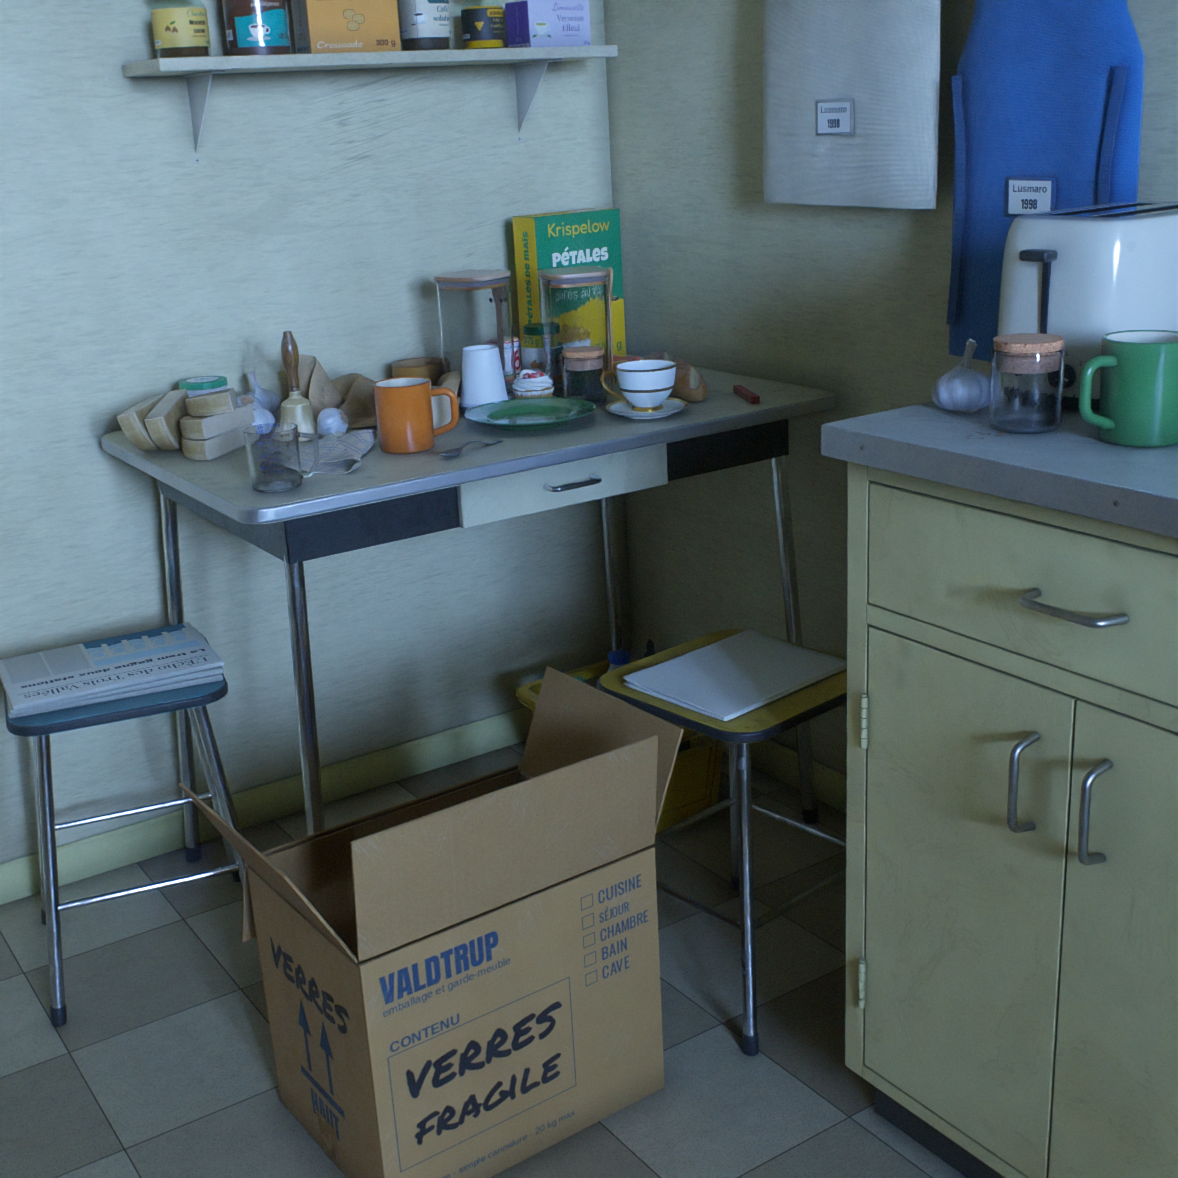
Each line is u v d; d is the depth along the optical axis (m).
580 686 1.931
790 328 2.440
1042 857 1.425
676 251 2.650
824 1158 1.745
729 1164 1.743
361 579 2.668
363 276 2.534
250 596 2.554
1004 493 1.319
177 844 2.576
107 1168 1.790
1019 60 1.861
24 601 2.338
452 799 1.954
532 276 2.584
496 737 2.908
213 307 2.399
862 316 2.295
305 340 2.502
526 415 2.263
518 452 2.041
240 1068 1.970
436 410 2.152
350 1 2.283
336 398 2.353
